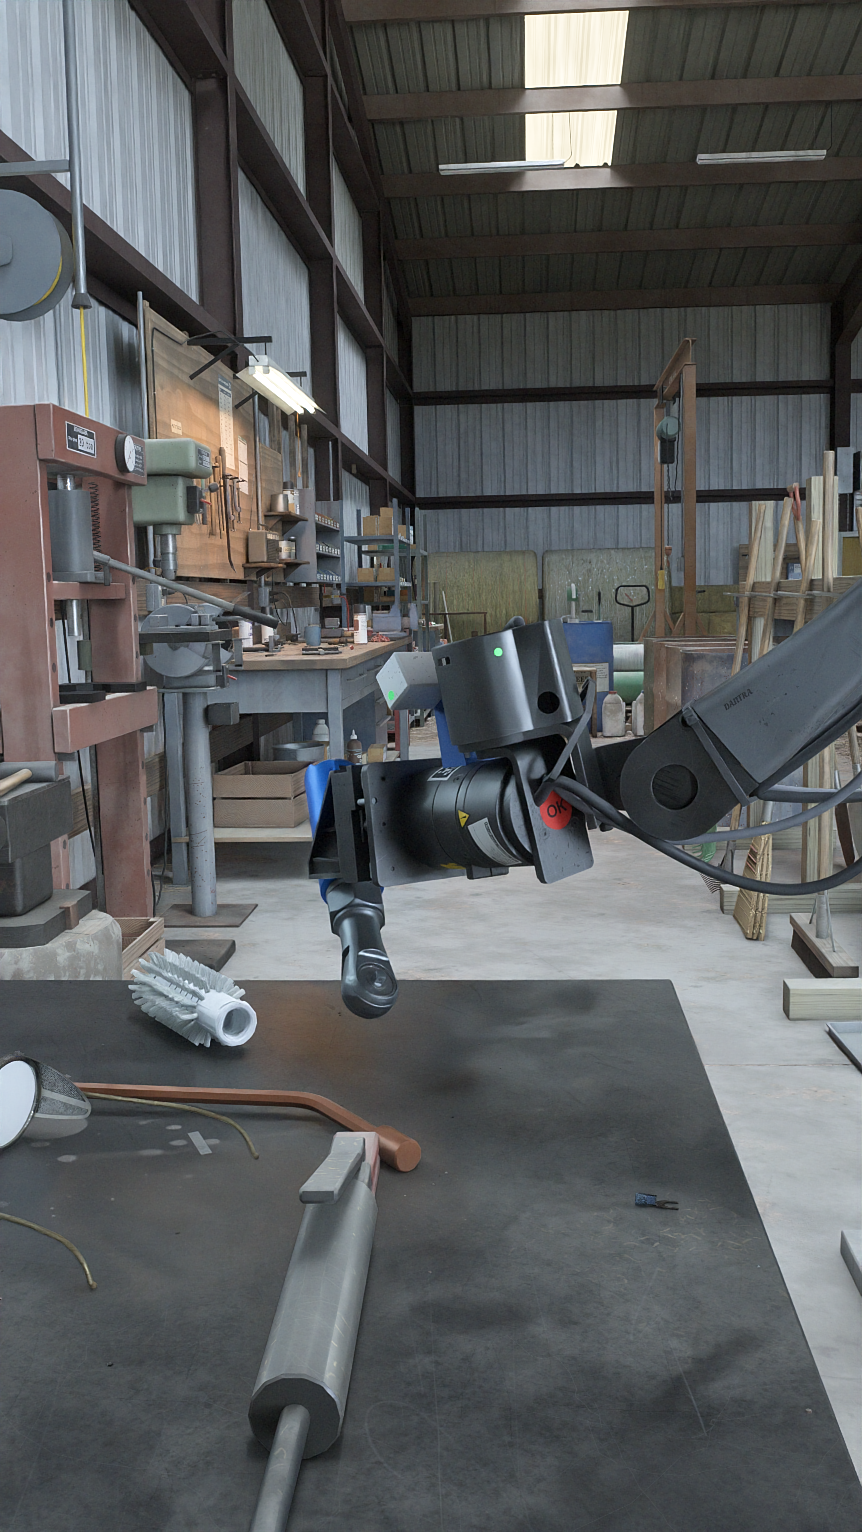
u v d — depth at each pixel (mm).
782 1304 550
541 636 690
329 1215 570
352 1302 513
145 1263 597
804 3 10816
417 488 17711
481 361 17436
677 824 679
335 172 11779
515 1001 976
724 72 12230
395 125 13122
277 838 5149
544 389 17235
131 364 5546
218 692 5107
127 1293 571
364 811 774
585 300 17145
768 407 17264
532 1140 725
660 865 5395
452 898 4890
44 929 2328
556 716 692
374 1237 618
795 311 17080
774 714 657
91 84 5073
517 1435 467
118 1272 589
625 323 17251
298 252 9661
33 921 2342
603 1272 581
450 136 13339
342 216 12193
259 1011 966
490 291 17126
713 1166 686
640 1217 632
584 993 992
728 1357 512
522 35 11661
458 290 17087
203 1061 862
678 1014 937
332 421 10401
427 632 12266
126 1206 655
